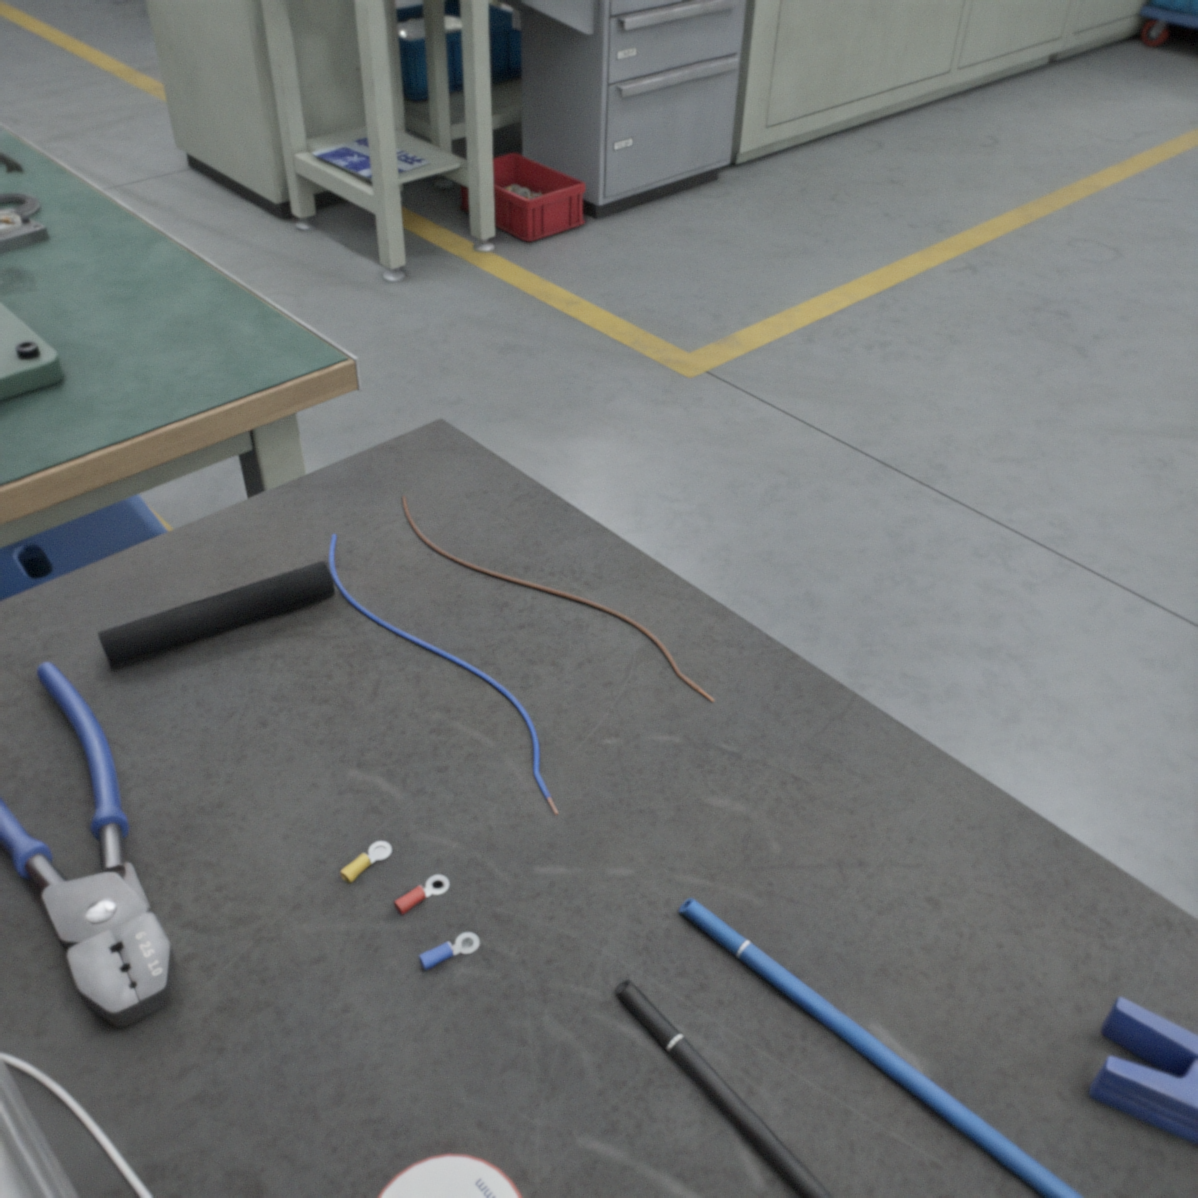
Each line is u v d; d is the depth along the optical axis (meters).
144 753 0.548
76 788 0.530
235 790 0.532
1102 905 0.498
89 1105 0.418
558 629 0.625
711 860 0.510
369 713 0.573
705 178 3.344
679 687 0.594
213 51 2.914
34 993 0.451
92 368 0.867
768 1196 0.400
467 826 0.520
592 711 0.578
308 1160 0.405
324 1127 0.414
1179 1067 0.433
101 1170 0.400
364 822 0.520
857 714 0.583
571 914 0.486
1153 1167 0.412
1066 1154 0.415
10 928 0.473
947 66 3.900
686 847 0.515
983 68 4.059
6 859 0.499
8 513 0.759
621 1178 0.403
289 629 0.619
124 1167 0.399
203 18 2.881
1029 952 0.479
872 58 3.597
